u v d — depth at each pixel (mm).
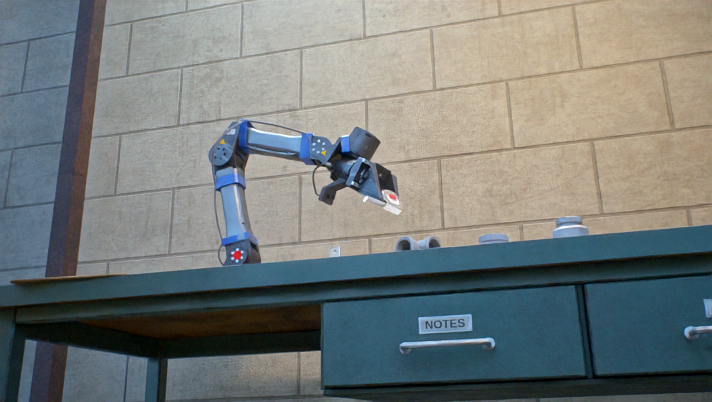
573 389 1107
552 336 1008
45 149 2219
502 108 1868
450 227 1803
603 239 1006
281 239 1914
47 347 1851
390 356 1059
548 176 1779
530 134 1826
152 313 1192
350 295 1108
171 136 2111
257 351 1679
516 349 1015
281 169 1981
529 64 1887
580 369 985
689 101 1747
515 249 1033
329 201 1599
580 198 1741
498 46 1927
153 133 2132
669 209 1679
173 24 2244
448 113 1903
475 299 1053
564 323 1010
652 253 983
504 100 1874
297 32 2112
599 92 1813
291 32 2118
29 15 2419
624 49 1832
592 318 1002
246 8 2189
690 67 1773
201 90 2136
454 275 1076
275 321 1516
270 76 2088
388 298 1089
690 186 1683
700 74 1761
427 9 2021
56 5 2401
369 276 1077
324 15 2106
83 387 1928
